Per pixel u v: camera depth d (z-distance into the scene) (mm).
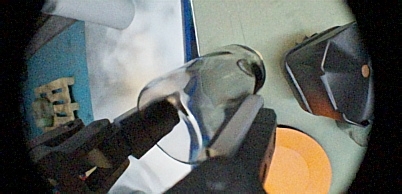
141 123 72
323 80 104
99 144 59
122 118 66
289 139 236
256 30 241
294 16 217
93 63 466
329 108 112
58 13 246
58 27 1971
